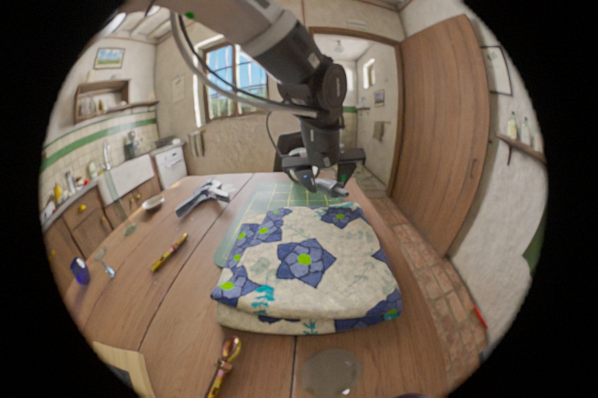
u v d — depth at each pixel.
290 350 0.107
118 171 0.727
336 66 0.119
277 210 0.305
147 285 0.149
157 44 0.919
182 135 1.670
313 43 0.090
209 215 0.352
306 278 0.166
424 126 1.045
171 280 0.173
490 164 0.417
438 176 0.953
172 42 0.977
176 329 0.104
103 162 0.760
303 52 0.090
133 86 0.914
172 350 0.074
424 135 1.073
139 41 0.557
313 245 0.214
